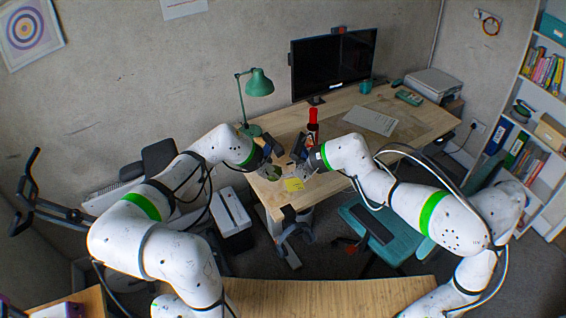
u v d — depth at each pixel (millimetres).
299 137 910
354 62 1306
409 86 1936
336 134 1402
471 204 450
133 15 906
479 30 1557
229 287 995
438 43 1961
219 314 559
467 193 746
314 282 998
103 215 482
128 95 1110
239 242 1610
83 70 924
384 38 1679
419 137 1364
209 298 493
